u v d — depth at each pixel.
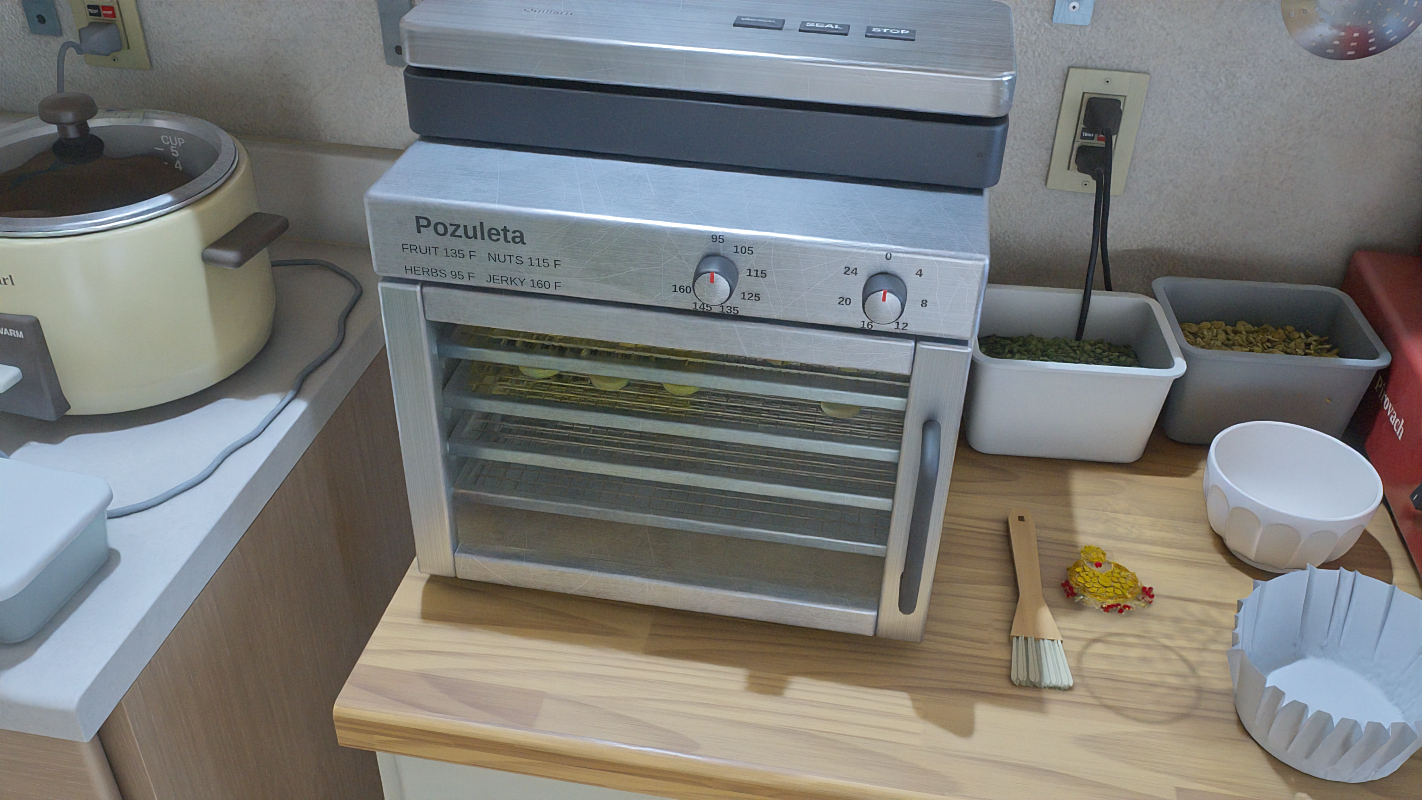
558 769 0.796
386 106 1.221
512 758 0.797
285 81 1.225
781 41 0.735
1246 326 1.106
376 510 1.232
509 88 0.752
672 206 0.714
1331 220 1.125
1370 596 0.833
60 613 0.843
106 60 1.239
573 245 0.712
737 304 0.716
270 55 1.212
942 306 0.694
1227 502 0.908
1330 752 0.754
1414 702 0.812
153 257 0.954
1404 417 0.968
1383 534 0.974
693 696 0.818
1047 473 1.027
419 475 0.831
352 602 1.200
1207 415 1.042
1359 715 0.819
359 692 0.812
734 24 0.755
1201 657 0.859
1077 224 1.168
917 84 0.710
